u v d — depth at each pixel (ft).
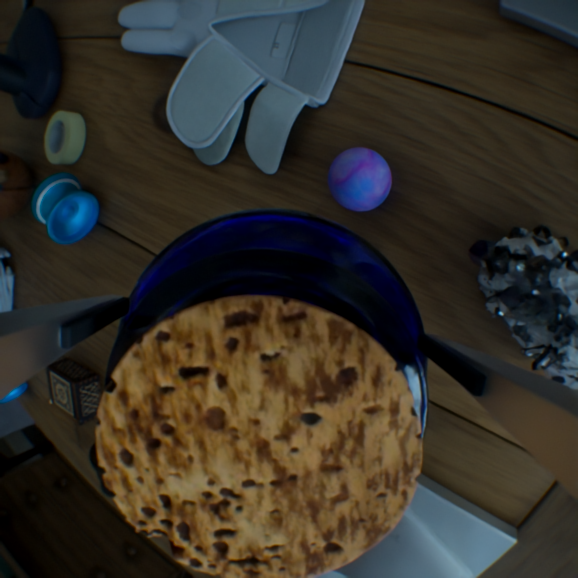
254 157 0.827
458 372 0.240
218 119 0.835
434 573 0.671
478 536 0.705
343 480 0.221
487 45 0.592
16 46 1.177
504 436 0.705
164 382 0.213
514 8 0.513
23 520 4.615
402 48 0.671
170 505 0.224
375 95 0.719
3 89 1.080
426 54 0.652
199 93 0.847
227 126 0.838
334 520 0.224
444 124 0.668
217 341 0.212
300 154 0.818
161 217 1.035
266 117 0.780
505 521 0.720
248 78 0.785
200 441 0.217
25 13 1.155
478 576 0.765
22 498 4.939
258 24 0.796
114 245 1.148
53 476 5.599
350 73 0.732
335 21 0.709
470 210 0.677
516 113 0.609
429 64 0.654
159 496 0.225
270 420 0.216
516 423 0.177
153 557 4.989
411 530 0.736
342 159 0.667
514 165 0.621
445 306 0.730
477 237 0.679
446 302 0.728
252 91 0.844
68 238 1.124
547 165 0.591
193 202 0.975
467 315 0.712
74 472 5.854
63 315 0.206
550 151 0.583
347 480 0.221
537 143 0.592
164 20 0.872
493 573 0.745
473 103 0.633
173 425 0.216
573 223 0.586
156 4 0.874
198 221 0.977
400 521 0.747
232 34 0.831
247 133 0.818
